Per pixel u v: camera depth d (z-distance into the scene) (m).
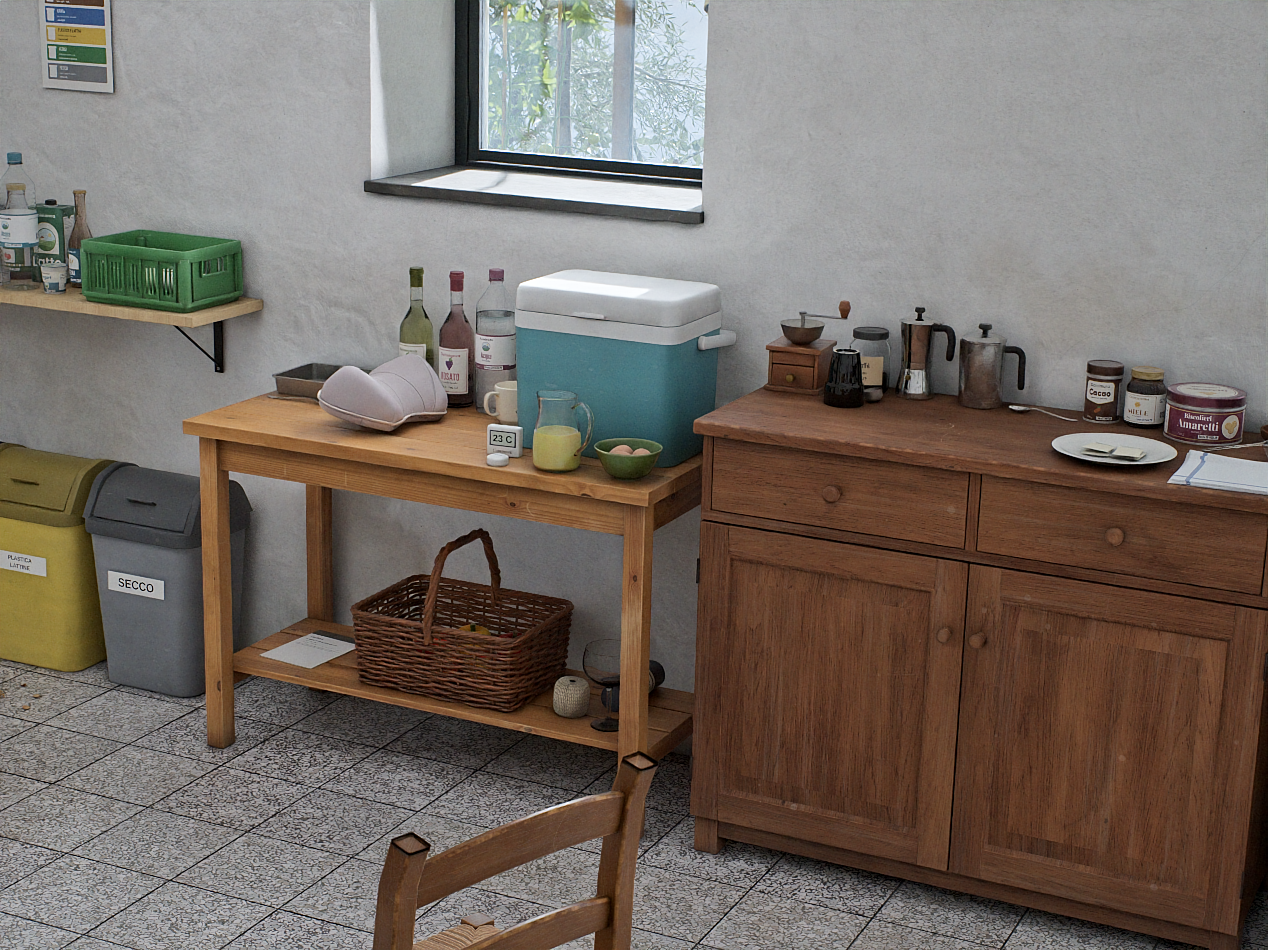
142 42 4.942
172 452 5.179
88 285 4.856
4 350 5.340
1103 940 3.942
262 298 4.960
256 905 3.984
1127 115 4.002
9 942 3.823
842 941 3.908
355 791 4.500
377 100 4.737
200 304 4.790
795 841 4.164
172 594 4.914
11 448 5.180
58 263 4.967
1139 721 3.772
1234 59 3.896
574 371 4.260
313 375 4.903
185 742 4.735
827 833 4.096
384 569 4.984
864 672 3.985
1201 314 4.024
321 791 4.495
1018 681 3.855
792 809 4.117
